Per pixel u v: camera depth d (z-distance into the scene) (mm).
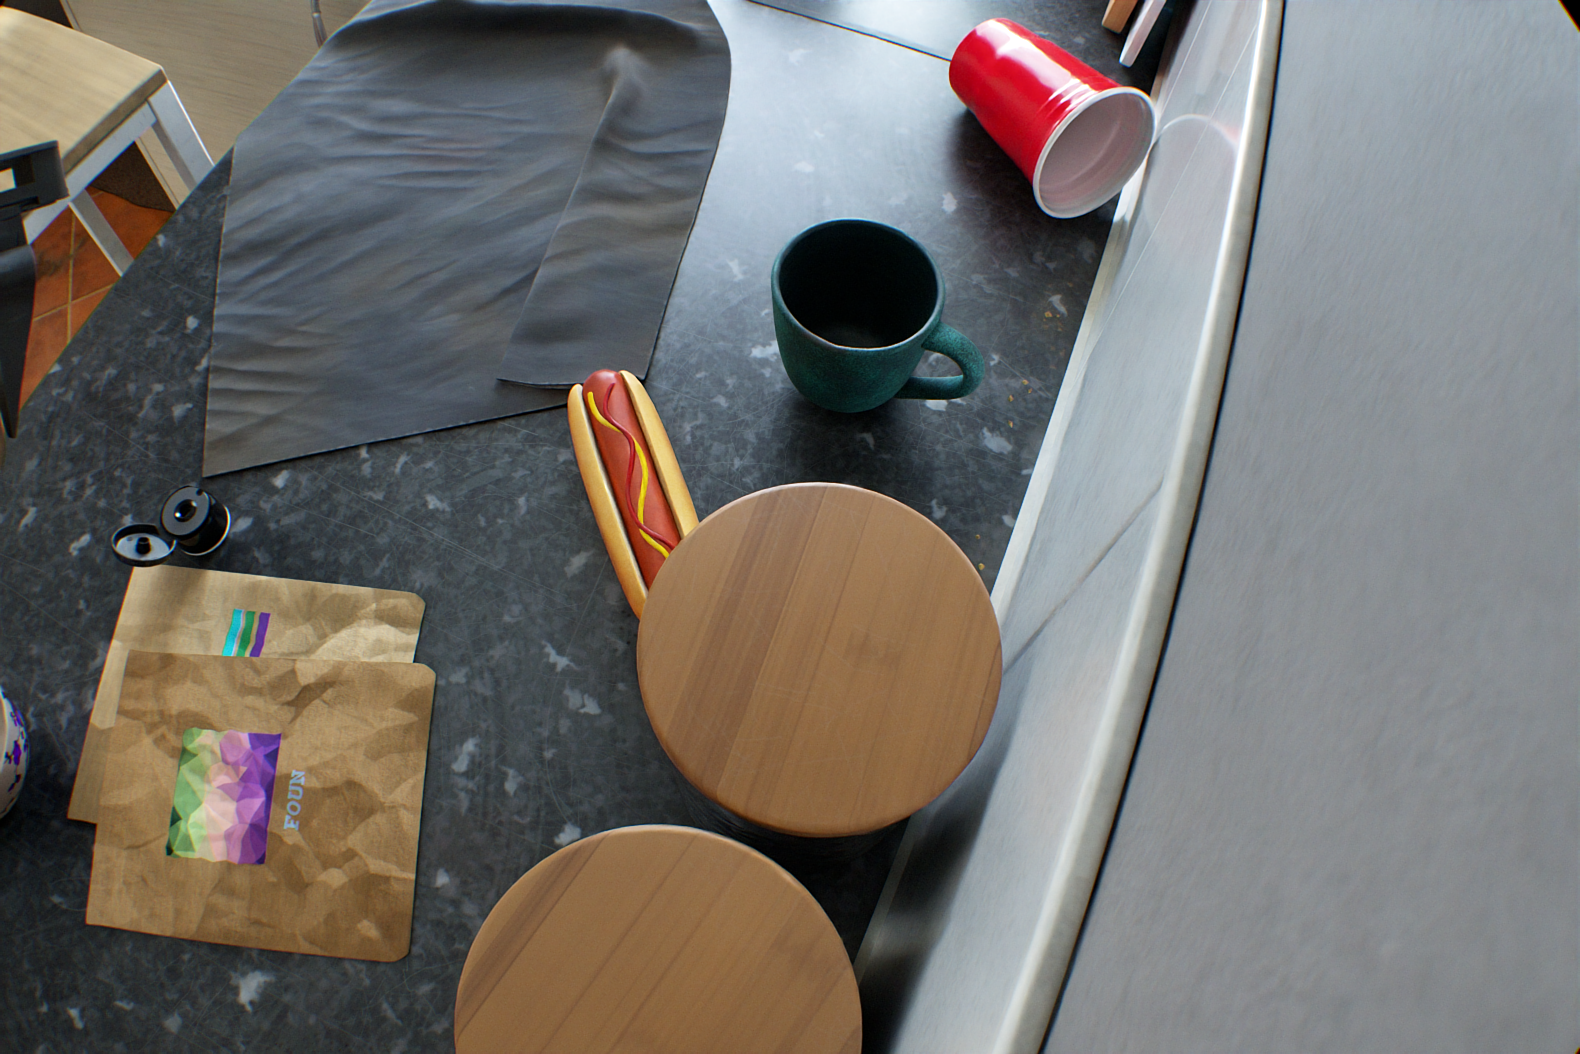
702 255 573
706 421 525
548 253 562
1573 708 68
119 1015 380
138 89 624
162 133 676
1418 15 159
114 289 551
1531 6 104
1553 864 63
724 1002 260
